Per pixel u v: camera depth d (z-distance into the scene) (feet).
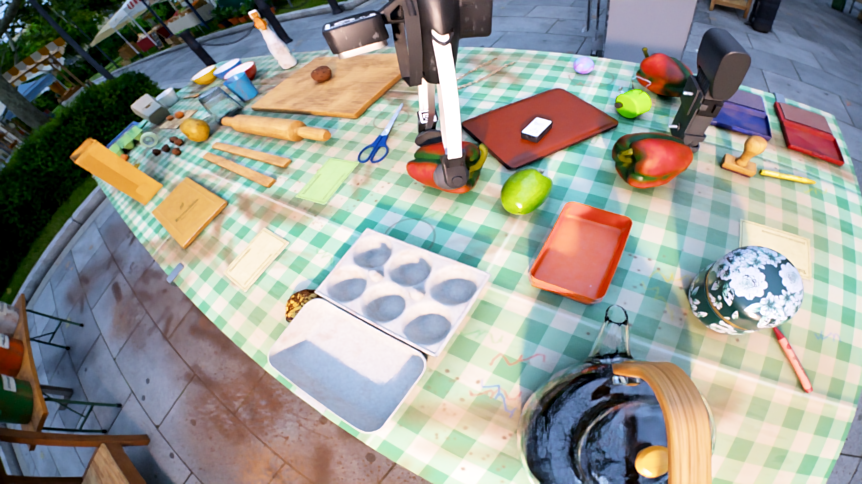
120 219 6.524
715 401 0.648
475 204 1.273
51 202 7.698
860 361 0.488
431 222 1.274
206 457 2.815
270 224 1.505
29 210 6.980
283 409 3.067
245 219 1.580
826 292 0.673
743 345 0.708
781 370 0.615
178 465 2.773
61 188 7.739
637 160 0.982
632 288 0.925
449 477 0.726
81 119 7.451
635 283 0.931
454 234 1.215
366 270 1.092
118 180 1.799
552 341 0.901
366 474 2.482
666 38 3.962
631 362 0.559
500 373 0.884
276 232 1.462
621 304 0.907
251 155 1.895
